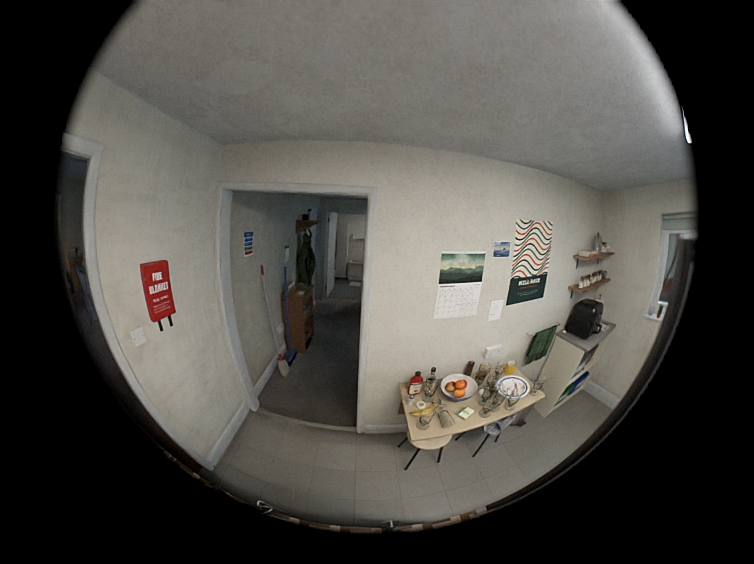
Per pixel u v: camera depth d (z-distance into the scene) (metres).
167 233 0.621
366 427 0.965
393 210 1.066
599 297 1.048
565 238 1.114
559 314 1.087
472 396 0.791
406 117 0.773
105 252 0.214
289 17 0.271
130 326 0.256
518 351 1.058
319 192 1.056
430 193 1.078
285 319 2.109
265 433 0.713
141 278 0.407
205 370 0.666
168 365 0.393
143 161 0.428
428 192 1.078
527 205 1.105
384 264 1.051
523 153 0.928
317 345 2.353
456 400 0.736
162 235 0.585
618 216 0.956
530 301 1.078
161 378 0.295
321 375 1.729
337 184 1.060
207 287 0.916
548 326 1.078
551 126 0.575
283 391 1.327
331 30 0.332
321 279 4.153
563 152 0.758
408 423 0.643
